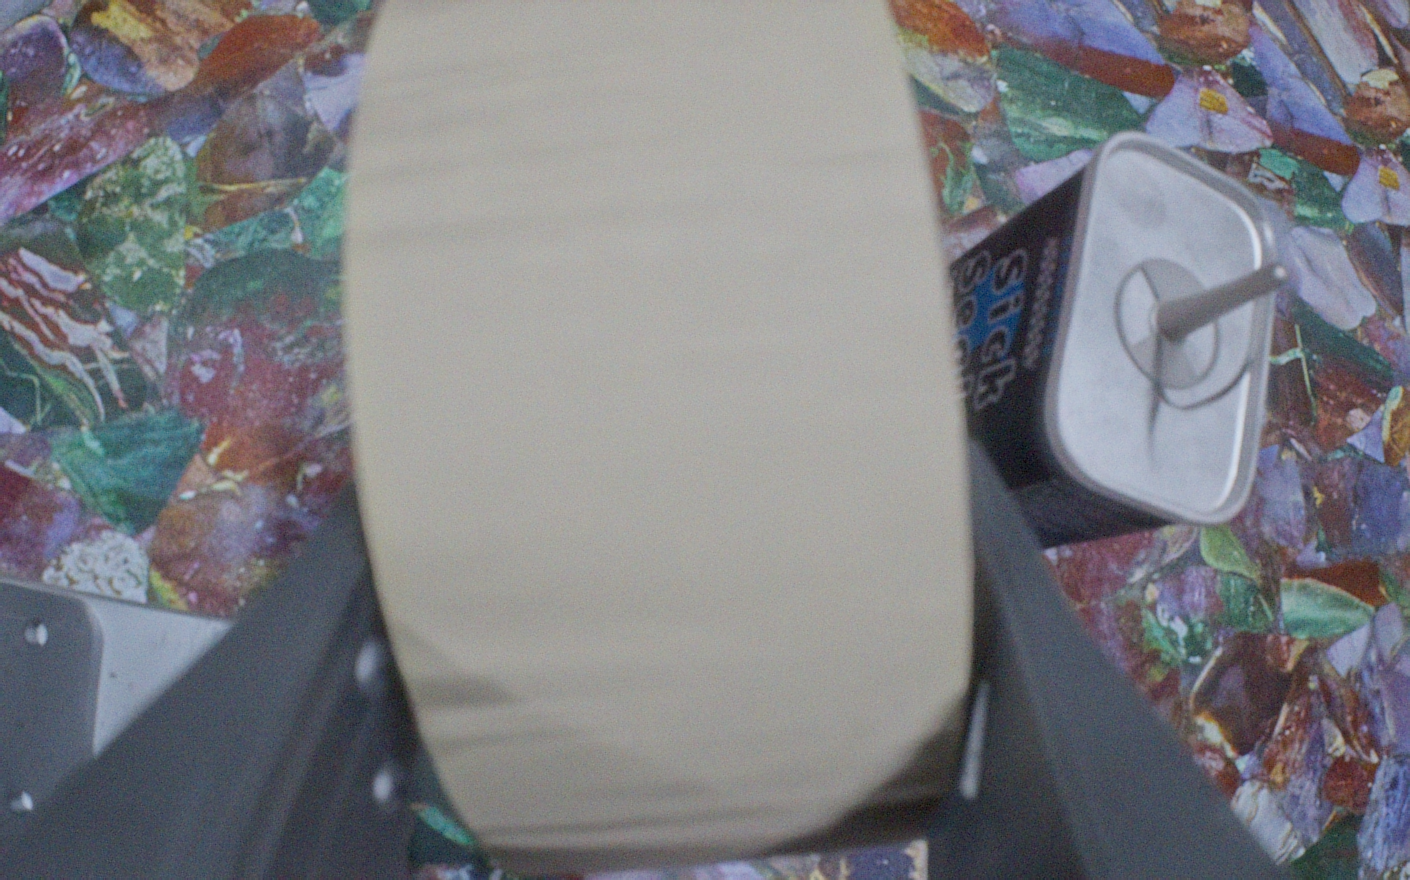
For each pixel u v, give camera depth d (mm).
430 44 98
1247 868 71
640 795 103
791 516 89
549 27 97
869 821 110
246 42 271
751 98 91
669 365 88
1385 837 323
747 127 90
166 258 258
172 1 268
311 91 274
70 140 255
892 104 90
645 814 105
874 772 102
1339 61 377
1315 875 313
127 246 255
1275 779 314
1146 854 72
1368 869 319
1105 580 308
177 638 236
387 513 89
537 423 88
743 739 98
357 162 92
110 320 252
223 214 263
